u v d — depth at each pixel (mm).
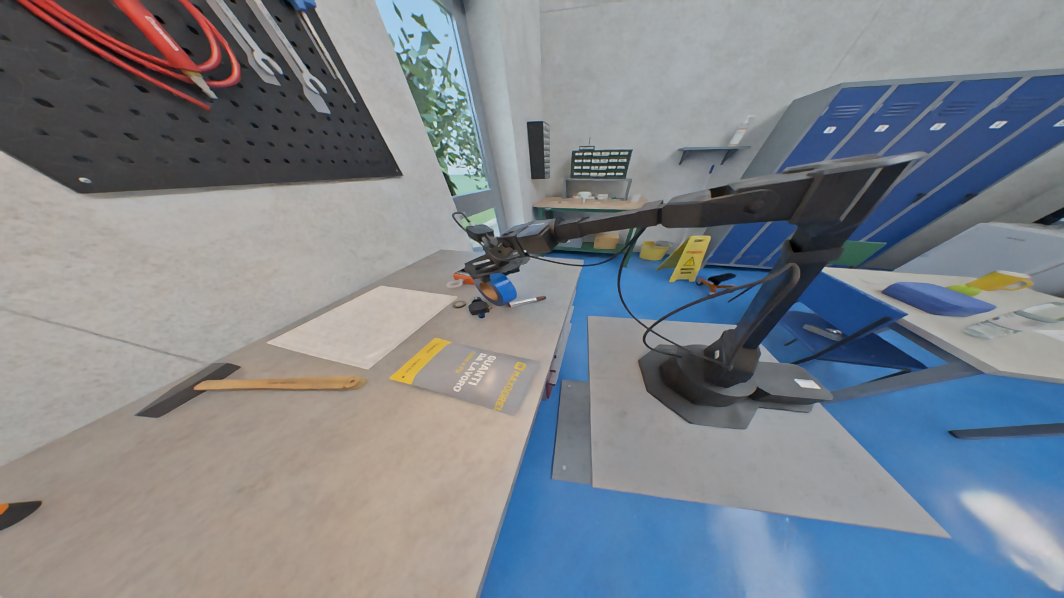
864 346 935
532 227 293
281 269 523
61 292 309
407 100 738
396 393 362
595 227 242
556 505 777
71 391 328
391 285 688
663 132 1911
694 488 270
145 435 308
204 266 418
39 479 265
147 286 368
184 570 205
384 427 315
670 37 1499
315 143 527
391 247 791
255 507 242
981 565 655
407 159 782
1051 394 1130
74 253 312
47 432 318
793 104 1590
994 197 1807
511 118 1449
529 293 639
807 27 1362
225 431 312
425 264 831
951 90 1203
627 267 2545
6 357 286
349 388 368
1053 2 1156
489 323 519
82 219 312
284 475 267
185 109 363
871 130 1381
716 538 706
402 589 195
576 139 2084
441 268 798
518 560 669
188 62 331
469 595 192
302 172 515
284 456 284
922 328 688
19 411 299
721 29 1432
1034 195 1749
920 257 1755
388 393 362
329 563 208
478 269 427
